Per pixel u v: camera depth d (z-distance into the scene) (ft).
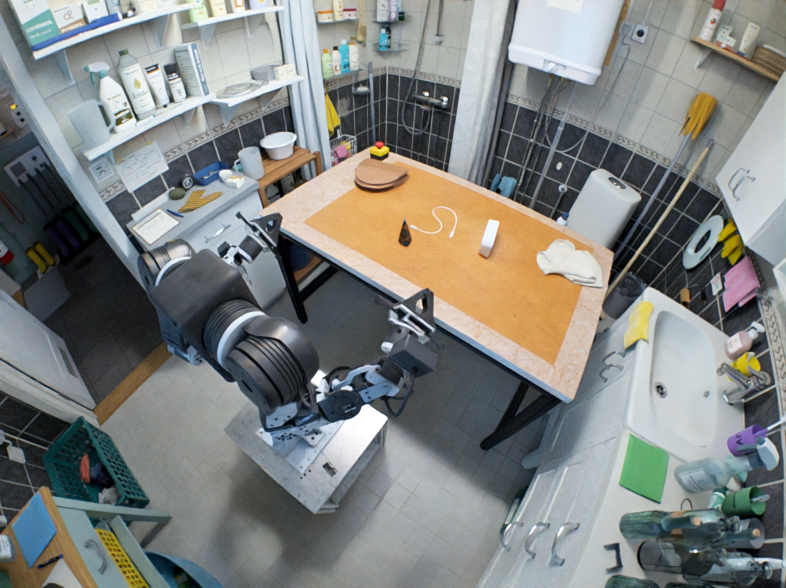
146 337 5.636
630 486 1.770
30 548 1.438
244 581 3.269
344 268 3.408
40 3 1.318
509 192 6.672
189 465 4.223
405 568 3.526
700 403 2.334
